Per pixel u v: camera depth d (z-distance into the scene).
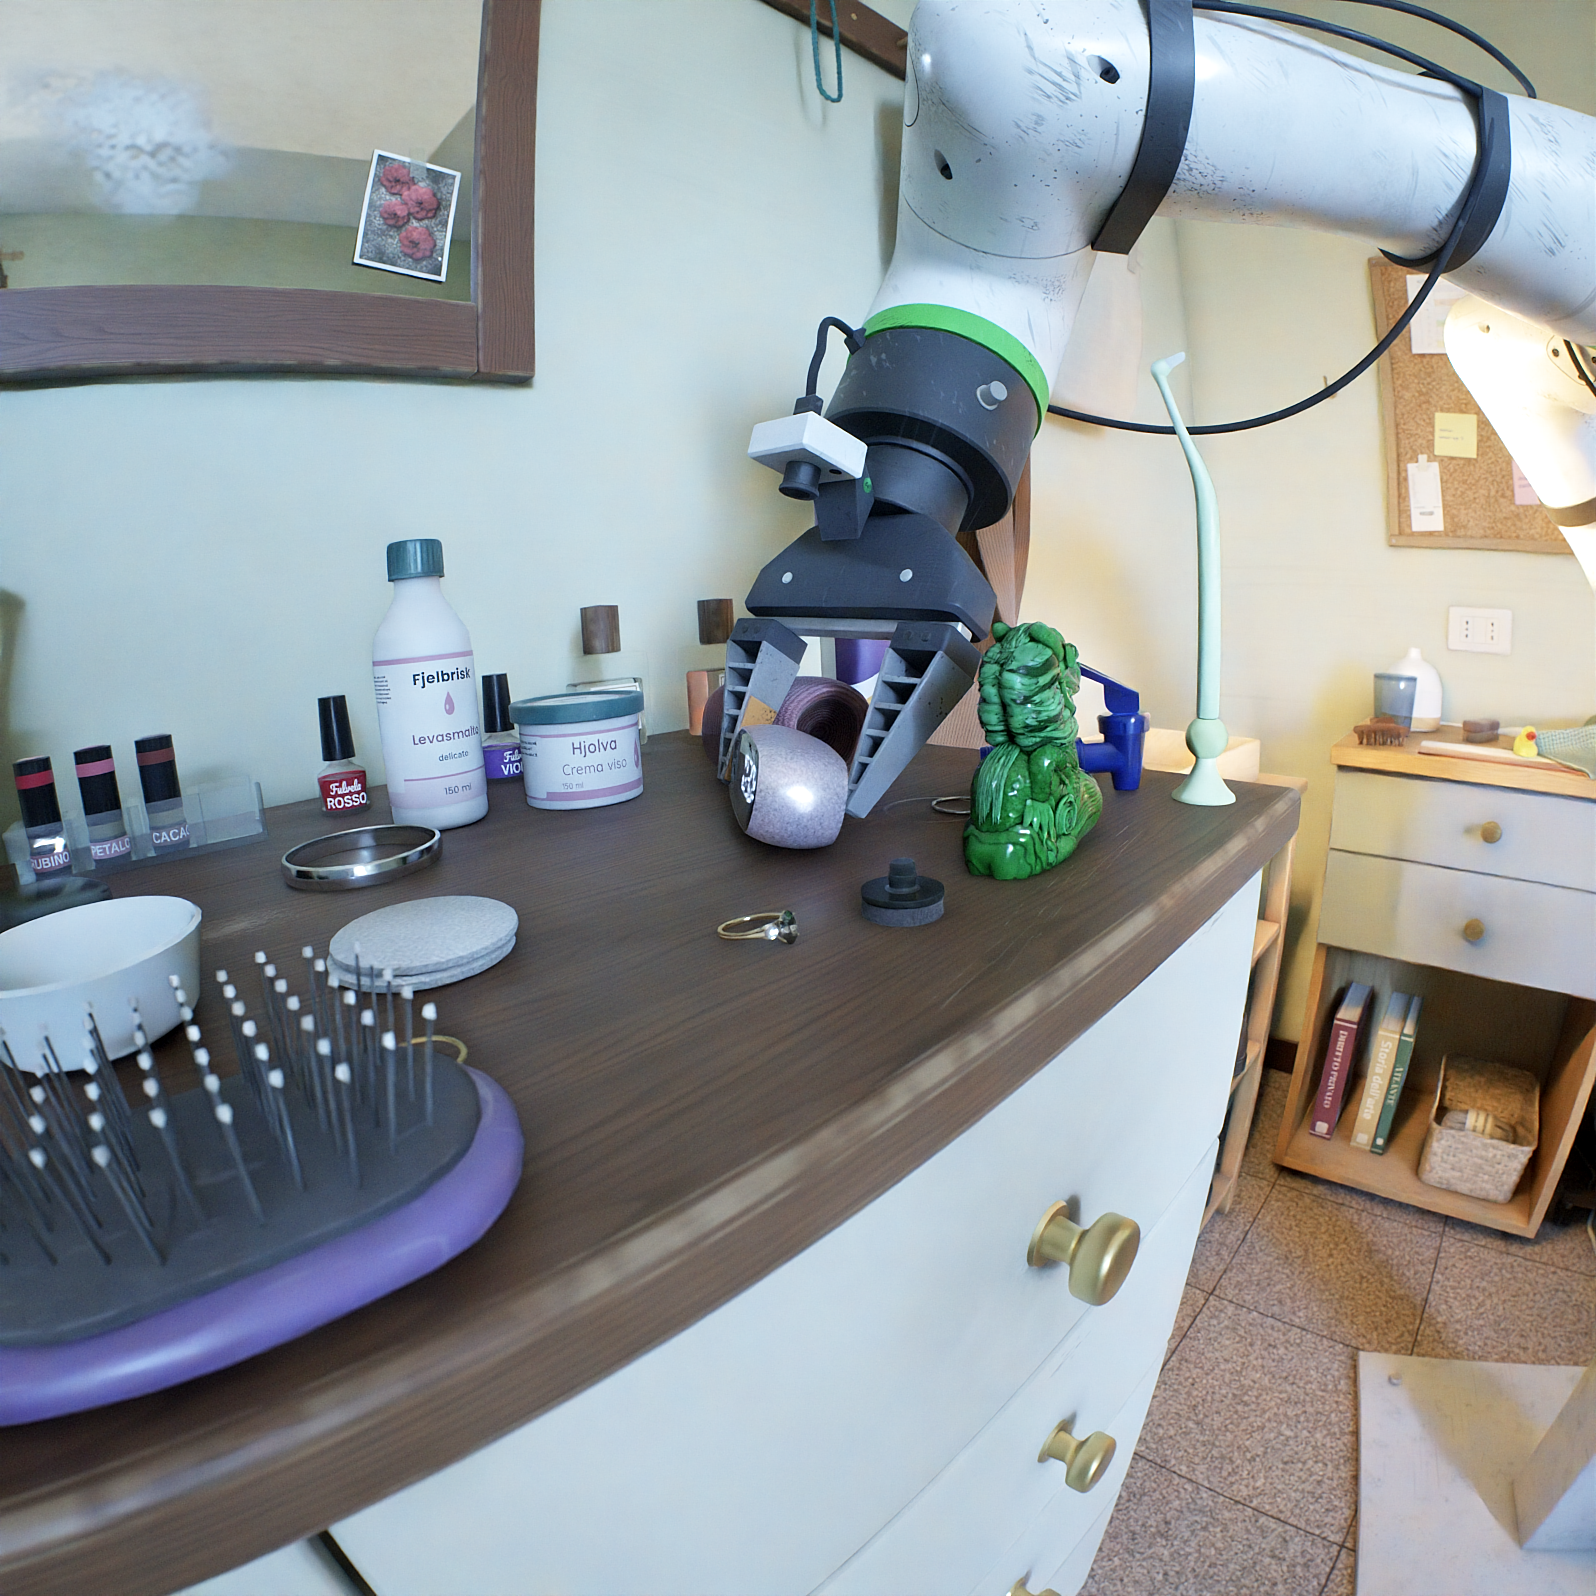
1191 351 1.399
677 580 0.666
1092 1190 0.283
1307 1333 0.891
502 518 0.551
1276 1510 0.647
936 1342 0.217
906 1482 0.225
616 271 0.574
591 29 0.503
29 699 0.352
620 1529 0.137
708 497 0.674
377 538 0.491
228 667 0.436
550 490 0.574
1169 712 1.451
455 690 0.364
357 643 0.494
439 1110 0.121
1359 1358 0.814
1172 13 0.212
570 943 0.235
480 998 0.200
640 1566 0.142
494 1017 0.190
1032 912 0.243
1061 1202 0.260
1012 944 0.221
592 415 0.586
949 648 0.317
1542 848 0.850
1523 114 0.208
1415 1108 1.262
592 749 0.398
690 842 0.337
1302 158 0.241
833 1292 0.175
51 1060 0.142
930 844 0.318
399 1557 0.101
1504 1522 0.516
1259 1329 0.920
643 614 0.648
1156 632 1.368
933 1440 0.232
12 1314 0.066
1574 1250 0.868
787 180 0.674
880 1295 0.190
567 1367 0.106
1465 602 1.149
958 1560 0.284
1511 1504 0.533
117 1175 0.093
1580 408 0.369
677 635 0.674
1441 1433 0.662
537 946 0.234
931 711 0.328
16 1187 0.086
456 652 0.363
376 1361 0.089
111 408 0.356
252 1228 0.090
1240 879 0.306
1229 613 1.481
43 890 0.239
